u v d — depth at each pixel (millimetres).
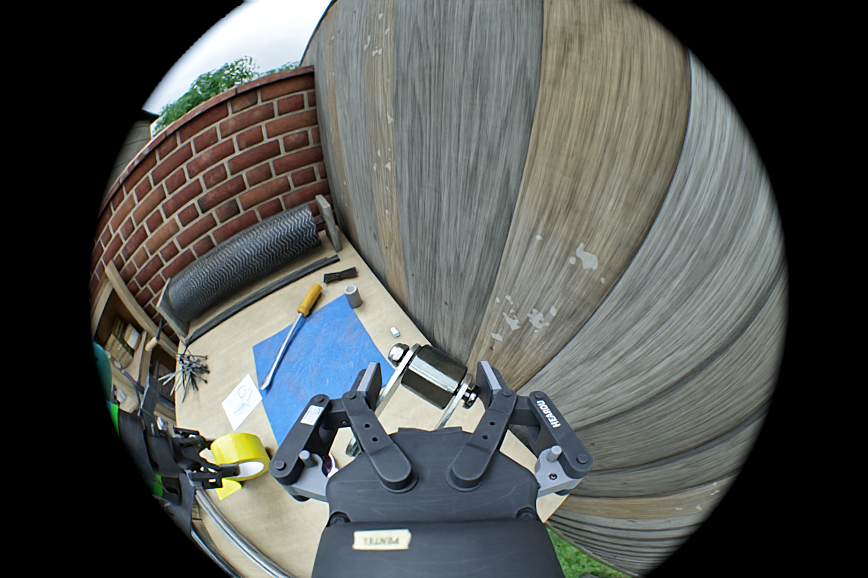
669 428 83
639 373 111
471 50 92
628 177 77
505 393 107
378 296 530
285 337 423
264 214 599
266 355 383
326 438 89
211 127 245
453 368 134
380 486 54
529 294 185
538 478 58
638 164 68
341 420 97
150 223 201
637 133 57
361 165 365
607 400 147
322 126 490
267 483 193
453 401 126
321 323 461
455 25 77
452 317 338
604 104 61
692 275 60
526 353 228
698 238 50
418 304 437
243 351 378
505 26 60
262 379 341
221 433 225
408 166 242
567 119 84
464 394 135
